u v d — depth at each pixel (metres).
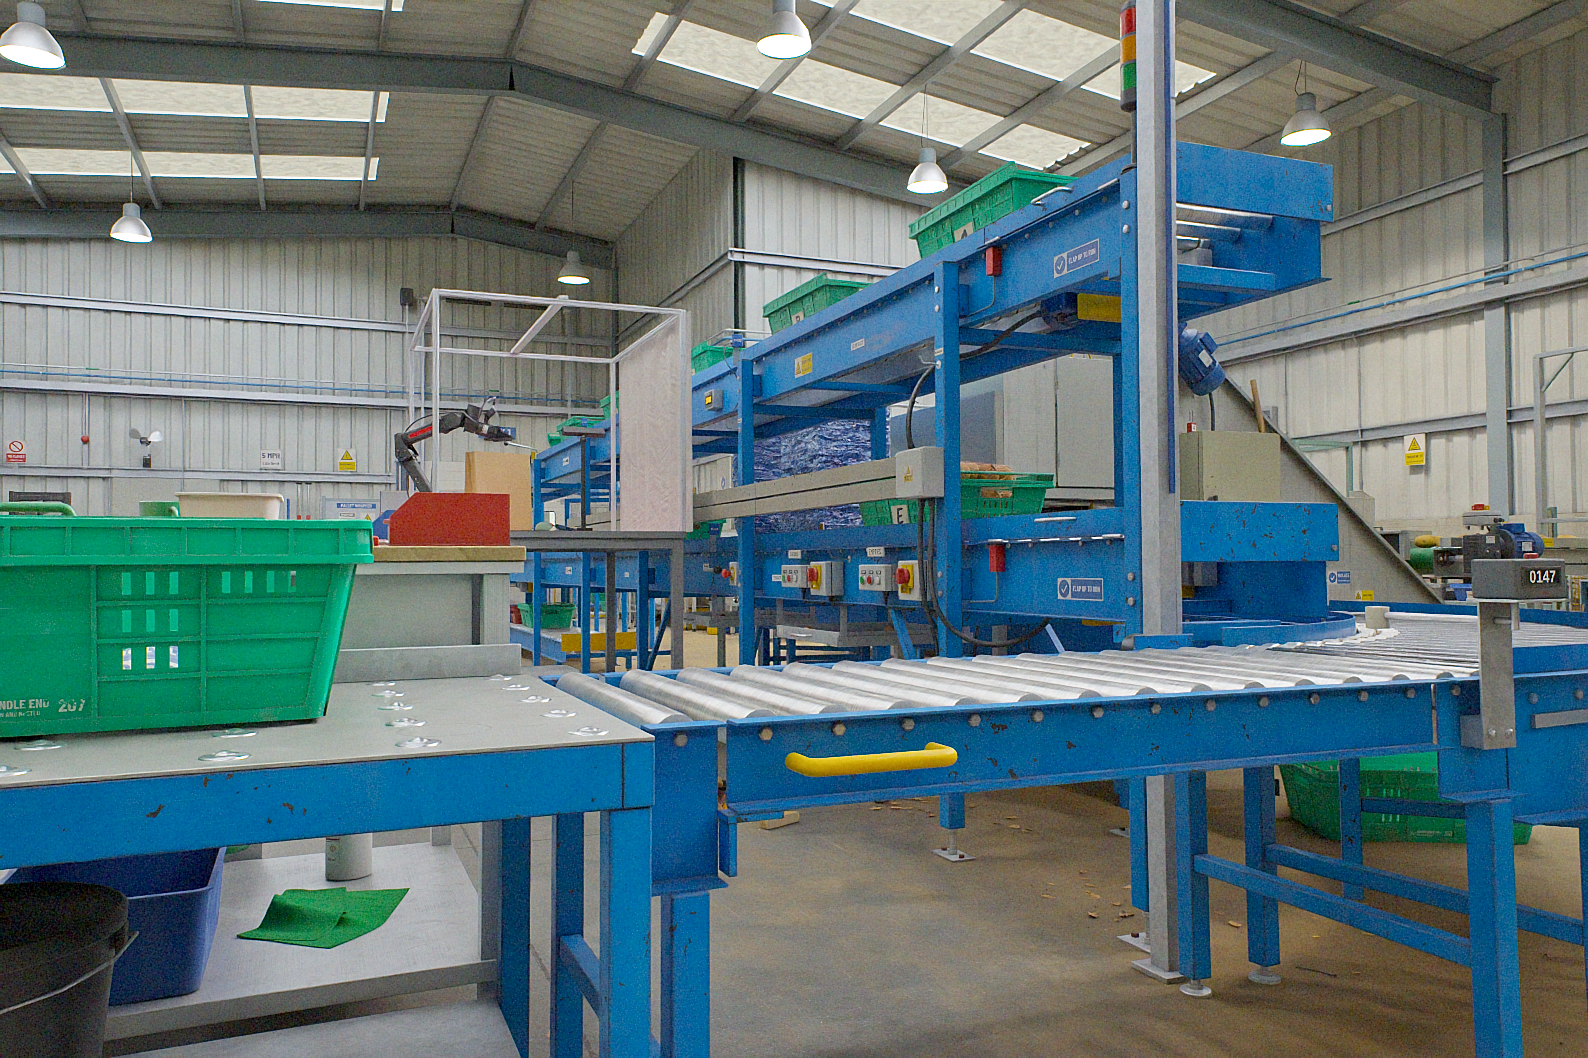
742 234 14.286
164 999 1.564
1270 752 1.462
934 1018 1.976
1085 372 4.372
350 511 15.986
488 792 1.008
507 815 1.013
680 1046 1.118
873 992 2.096
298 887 2.091
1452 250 11.938
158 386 17.100
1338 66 10.751
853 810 3.628
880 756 1.161
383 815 0.974
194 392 17.125
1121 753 1.375
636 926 1.056
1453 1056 1.836
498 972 1.645
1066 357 4.341
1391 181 12.609
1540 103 11.159
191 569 1.112
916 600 3.231
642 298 18.090
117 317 16.933
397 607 1.700
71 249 16.748
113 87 13.019
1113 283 2.747
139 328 17.033
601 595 18.039
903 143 14.591
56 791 0.887
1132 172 2.369
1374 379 12.769
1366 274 12.882
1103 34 11.573
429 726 1.146
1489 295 11.386
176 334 17.211
